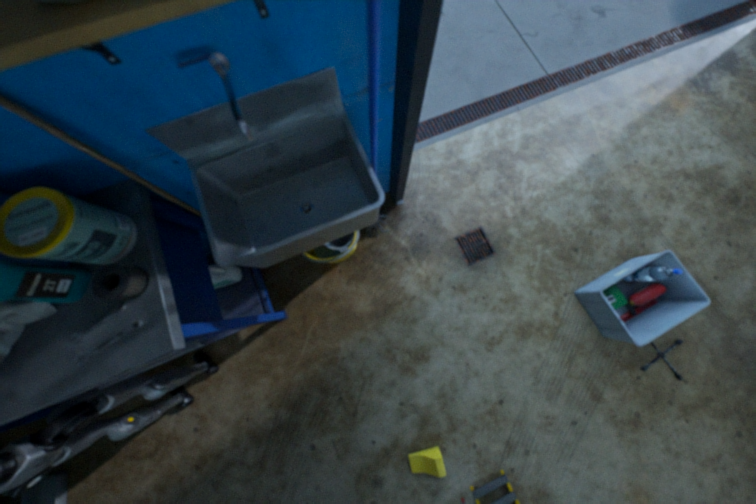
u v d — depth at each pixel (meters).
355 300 1.563
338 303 1.558
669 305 1.497
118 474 1.350
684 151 1.815
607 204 1.719
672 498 1.341
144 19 0.372
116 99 0.572
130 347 0.670
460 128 1.848
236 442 1.387
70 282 0.663
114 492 1.331
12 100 0.501
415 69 0.696
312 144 0.901
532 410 1.432
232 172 0.868
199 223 1.061
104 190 0.771
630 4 2.133
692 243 1.660
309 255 1.370
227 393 1.441
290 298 1.563
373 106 0.533
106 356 0.665
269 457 1.372
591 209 1.710
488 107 1.892
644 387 1.462
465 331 1.526
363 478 1.353
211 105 0.674
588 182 1.755
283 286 1.580
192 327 0.794
